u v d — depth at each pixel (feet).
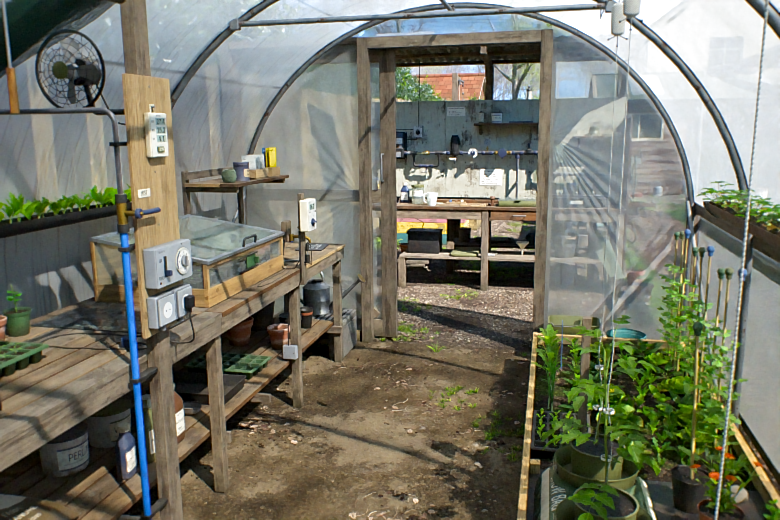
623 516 6.114
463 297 19.382
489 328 16.389
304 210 10.994
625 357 12.091
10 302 9.503
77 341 7.488
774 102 42.962
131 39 6.412
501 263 24.318
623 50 18.727
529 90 50.741
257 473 9.581
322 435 10.740
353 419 11.300
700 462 8.584
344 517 8.440
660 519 7.338
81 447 7.862
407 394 12.351
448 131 20.985
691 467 6.942
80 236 10.917
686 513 7.443
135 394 6.702
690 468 7.455
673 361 11.973
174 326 8.052
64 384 6.226
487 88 20.211
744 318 9.561
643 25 9.189
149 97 6.593
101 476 7.776
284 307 14.847
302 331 13.330
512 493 8.962
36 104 9.850
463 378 13.144
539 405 10.440
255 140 15.082
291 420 11.288
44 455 7.720
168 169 6.965
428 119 21.059
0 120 9.222
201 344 8.166
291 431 10.894
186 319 8.291
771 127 43.320
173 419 7.298
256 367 10.837
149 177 6.638
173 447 7.316
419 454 10.058
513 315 17.477
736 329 2.166
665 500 7.715
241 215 13.937
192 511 8.633
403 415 11.447
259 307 9.791
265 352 12.086
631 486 7.226
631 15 5.505
